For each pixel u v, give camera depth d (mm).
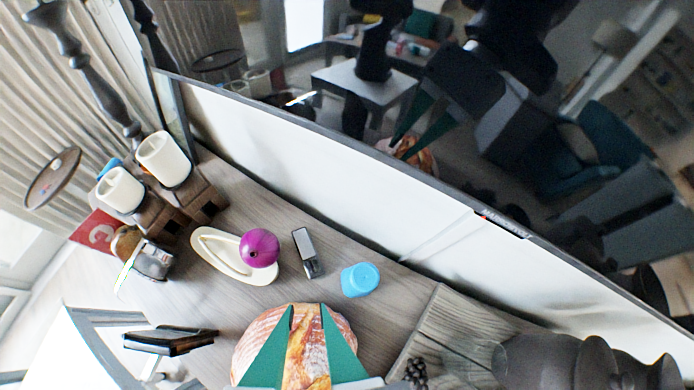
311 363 197
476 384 210
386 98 107
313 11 83
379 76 98
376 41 83
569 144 62
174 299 285
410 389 53
